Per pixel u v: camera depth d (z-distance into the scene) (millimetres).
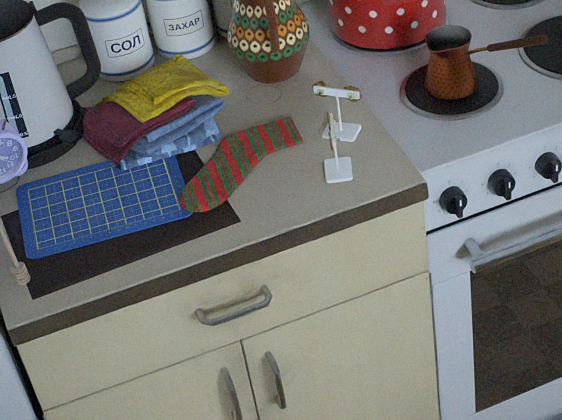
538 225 1884
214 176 1739
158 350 1701
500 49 1754
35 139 1813
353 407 1924
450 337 1960
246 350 1764
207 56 2003
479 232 1844
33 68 1766
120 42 1927
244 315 1723
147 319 1661
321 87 1751
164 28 1963
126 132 1804
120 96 1859
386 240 1739
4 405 1668
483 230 1845
